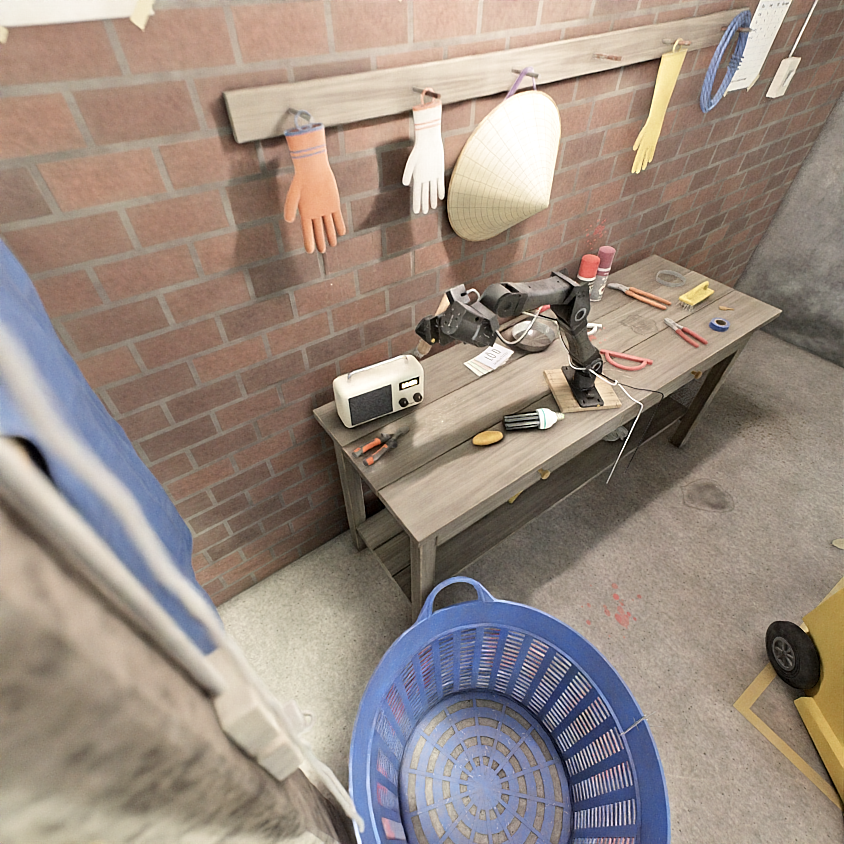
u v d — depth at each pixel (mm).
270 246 1135
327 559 1987
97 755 295
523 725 1590
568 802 1457
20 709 233
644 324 1808
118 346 1068
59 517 255
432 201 1239
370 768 1194
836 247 2651
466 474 1317
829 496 2230
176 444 1305
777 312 1865
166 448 1294
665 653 1749
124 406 1157
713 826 1433
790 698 1661
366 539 1828
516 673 1542
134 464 911
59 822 313
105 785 319
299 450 1604
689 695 1659
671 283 1975
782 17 1779
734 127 2020
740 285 3102
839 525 2126
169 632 367
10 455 225
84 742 281
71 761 284
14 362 163
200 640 754
